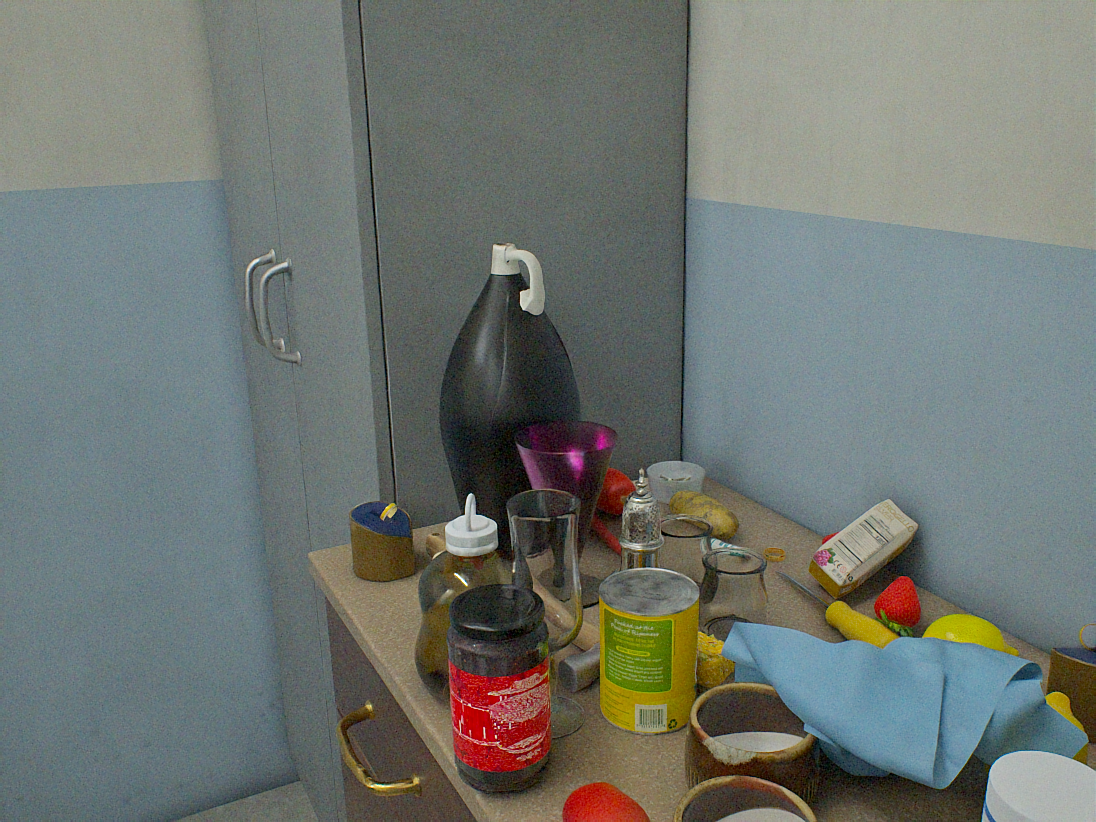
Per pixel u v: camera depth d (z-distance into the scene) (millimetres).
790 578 984
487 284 993
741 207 1136
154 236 1673
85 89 1573
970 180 859
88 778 1852
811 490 1105
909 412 961
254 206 1486
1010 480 871
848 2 949
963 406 903
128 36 1582
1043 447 836
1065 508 827
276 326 1480
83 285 1642
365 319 1076
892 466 992
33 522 1697
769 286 1114
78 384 1676
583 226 1167
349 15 990
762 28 1059
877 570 963
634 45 1139
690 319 1258
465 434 984
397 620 937
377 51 1009
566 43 1100
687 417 1298
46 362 1645
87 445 1706
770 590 976
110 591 1785
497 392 969
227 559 1871
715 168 1167
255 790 2018
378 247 1061
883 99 930
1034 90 793
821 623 914
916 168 908
